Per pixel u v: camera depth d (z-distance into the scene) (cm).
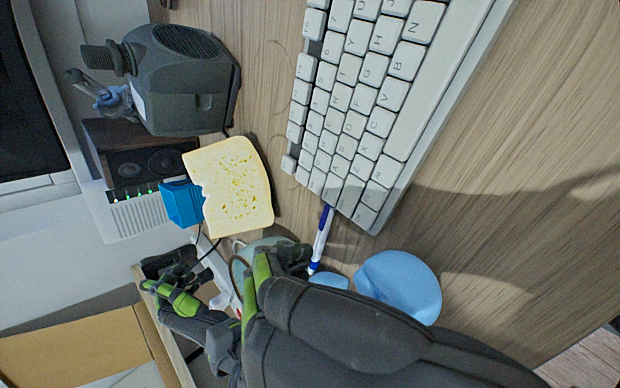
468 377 6.5
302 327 8.8
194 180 30.3
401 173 17.9
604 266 13.4
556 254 14.7
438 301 17.5
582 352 74.1
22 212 57.0
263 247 14.4
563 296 15.1
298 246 16.1
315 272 33.0
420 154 16.6
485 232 16.9
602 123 12.0
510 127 14.4
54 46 41.1
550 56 12.6
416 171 18.0
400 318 8.1
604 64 11.4
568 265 14.5
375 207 19.5
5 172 29.3
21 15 35.1
